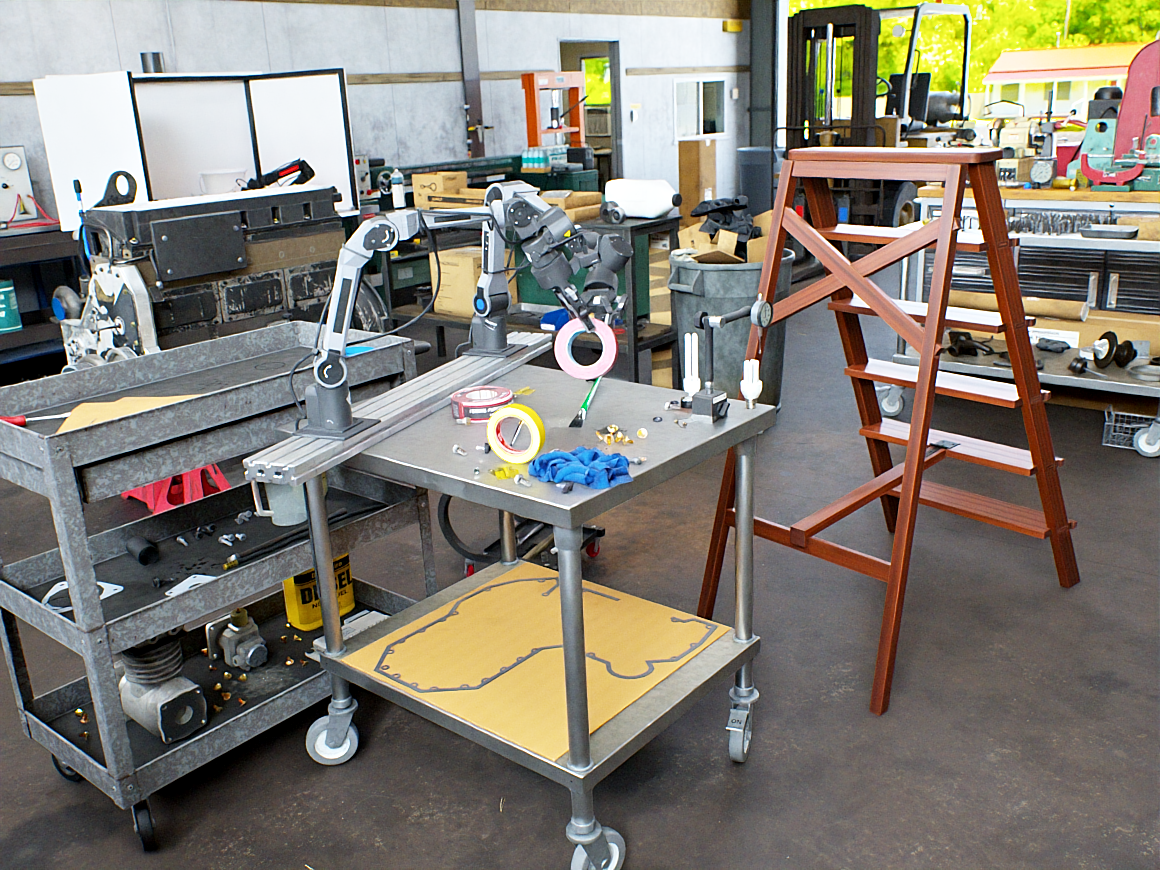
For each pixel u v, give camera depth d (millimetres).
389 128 9203
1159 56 6145
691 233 4760
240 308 4091
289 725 2733
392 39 9072
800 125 9146
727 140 13330
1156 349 4703
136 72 7417
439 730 2680
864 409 3389
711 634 2471
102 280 3769
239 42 7982
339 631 2458
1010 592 3249
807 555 3569
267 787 2488
